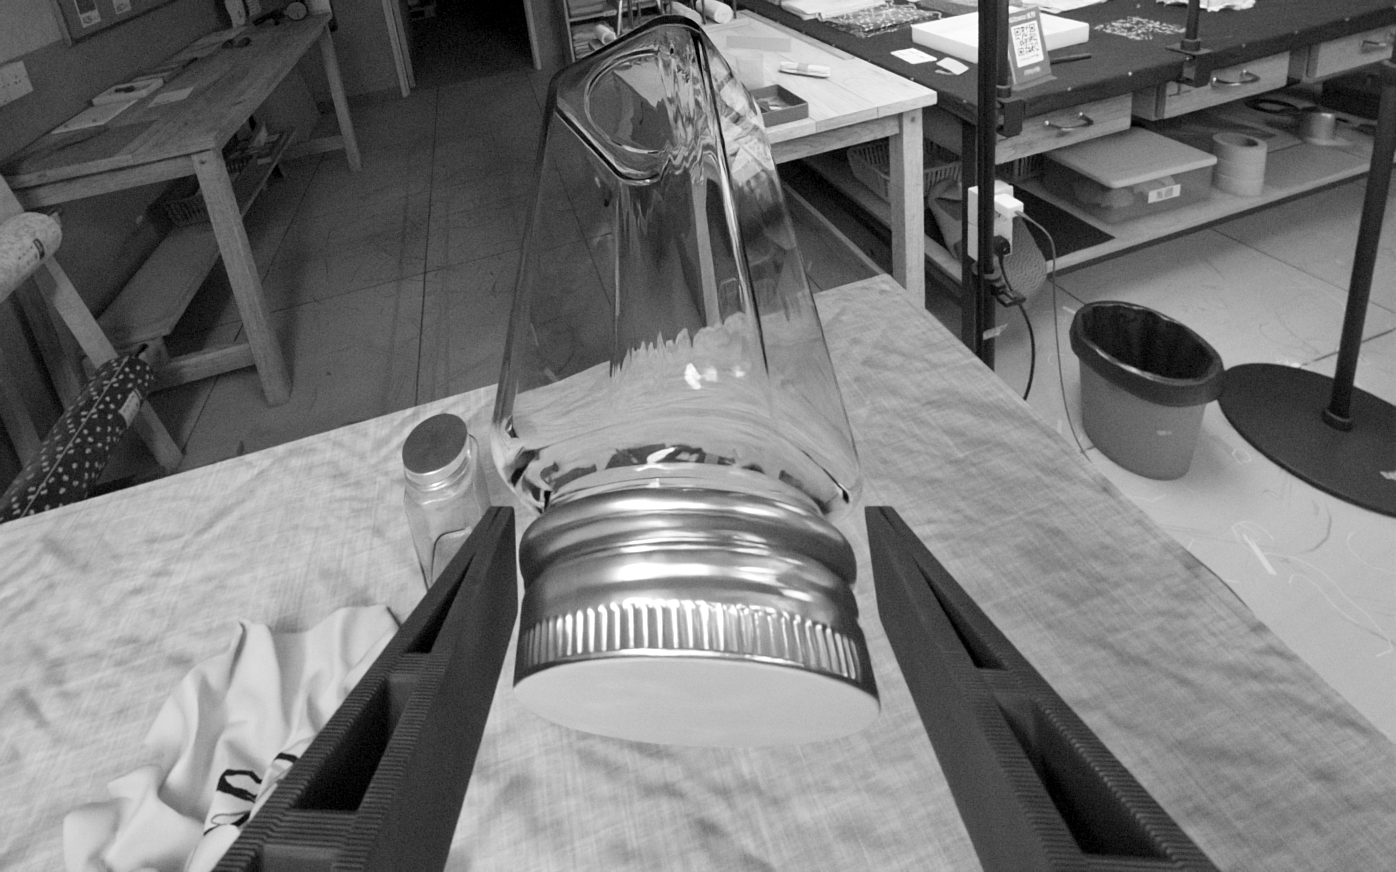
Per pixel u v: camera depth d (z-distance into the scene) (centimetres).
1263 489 116.0
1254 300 157.8
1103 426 123.9
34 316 148.4
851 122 128.4
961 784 6.0
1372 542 106.0
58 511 50.5
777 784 30.6
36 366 151.1
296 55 225.4
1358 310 115.5
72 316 136.7
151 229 209.2
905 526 8.2
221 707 35.7
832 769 30.9
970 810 5.8
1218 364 113.9
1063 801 5.4
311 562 43.9
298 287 217.7
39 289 147.5
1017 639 34.7
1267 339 146.5
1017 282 147.3
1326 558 104.7
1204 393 111.6
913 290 144.1
